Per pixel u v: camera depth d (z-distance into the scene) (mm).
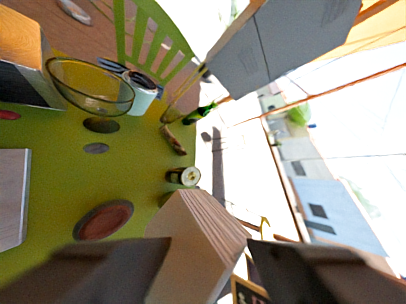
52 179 181
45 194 172
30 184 165
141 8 415
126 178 260
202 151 1521
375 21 1082
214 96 2624
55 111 208
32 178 168
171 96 1387
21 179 154
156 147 348
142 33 483
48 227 165
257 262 72
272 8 514
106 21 1012
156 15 440
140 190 274
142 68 620
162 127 357
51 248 161
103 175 231
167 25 474
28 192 160
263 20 555
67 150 203
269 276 57
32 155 174
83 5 895
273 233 1274
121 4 395
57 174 186
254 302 872
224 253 76
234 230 108
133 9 1361
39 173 173
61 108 207
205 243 80
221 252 75
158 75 675
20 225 143
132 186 264
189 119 427
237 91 1053
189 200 126
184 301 64
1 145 157
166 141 385
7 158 151
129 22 1236
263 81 934
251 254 82
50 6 724
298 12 527
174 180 287
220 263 68
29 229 153
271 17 545
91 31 878
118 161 259
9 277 135
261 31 599
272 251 52
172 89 1449
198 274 69
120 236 221
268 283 58
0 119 163
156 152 342
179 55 1913
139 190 273
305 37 625
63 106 202
